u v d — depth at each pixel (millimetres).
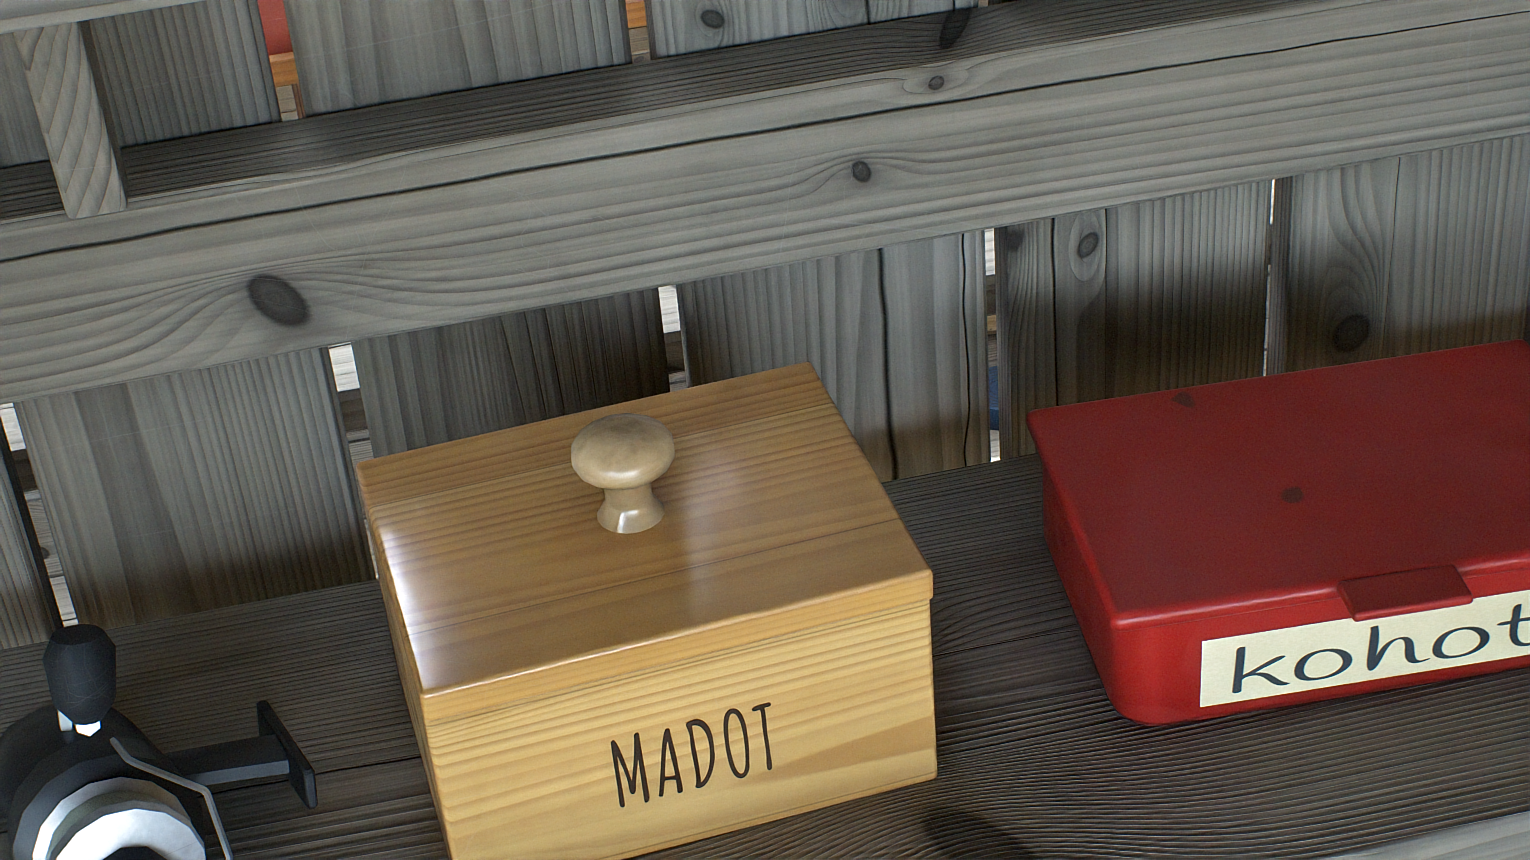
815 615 754
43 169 845
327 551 968
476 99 864
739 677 764
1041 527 920
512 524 793
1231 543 814
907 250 950
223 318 852
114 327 845
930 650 781
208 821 821
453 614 757
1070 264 970
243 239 837
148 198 824
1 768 802
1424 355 896
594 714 755
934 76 861
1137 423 873
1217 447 858
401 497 810
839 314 960
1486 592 810
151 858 737
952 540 917
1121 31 872
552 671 736
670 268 880
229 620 909
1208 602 791
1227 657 808
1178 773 807
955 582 897
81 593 953
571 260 870
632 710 759
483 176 844
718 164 862
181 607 967
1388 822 781
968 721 835
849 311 960
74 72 761
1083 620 854
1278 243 1005
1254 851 775
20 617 953
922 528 925
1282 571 800
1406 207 991
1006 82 869
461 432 951
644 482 769
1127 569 806
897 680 783
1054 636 868
